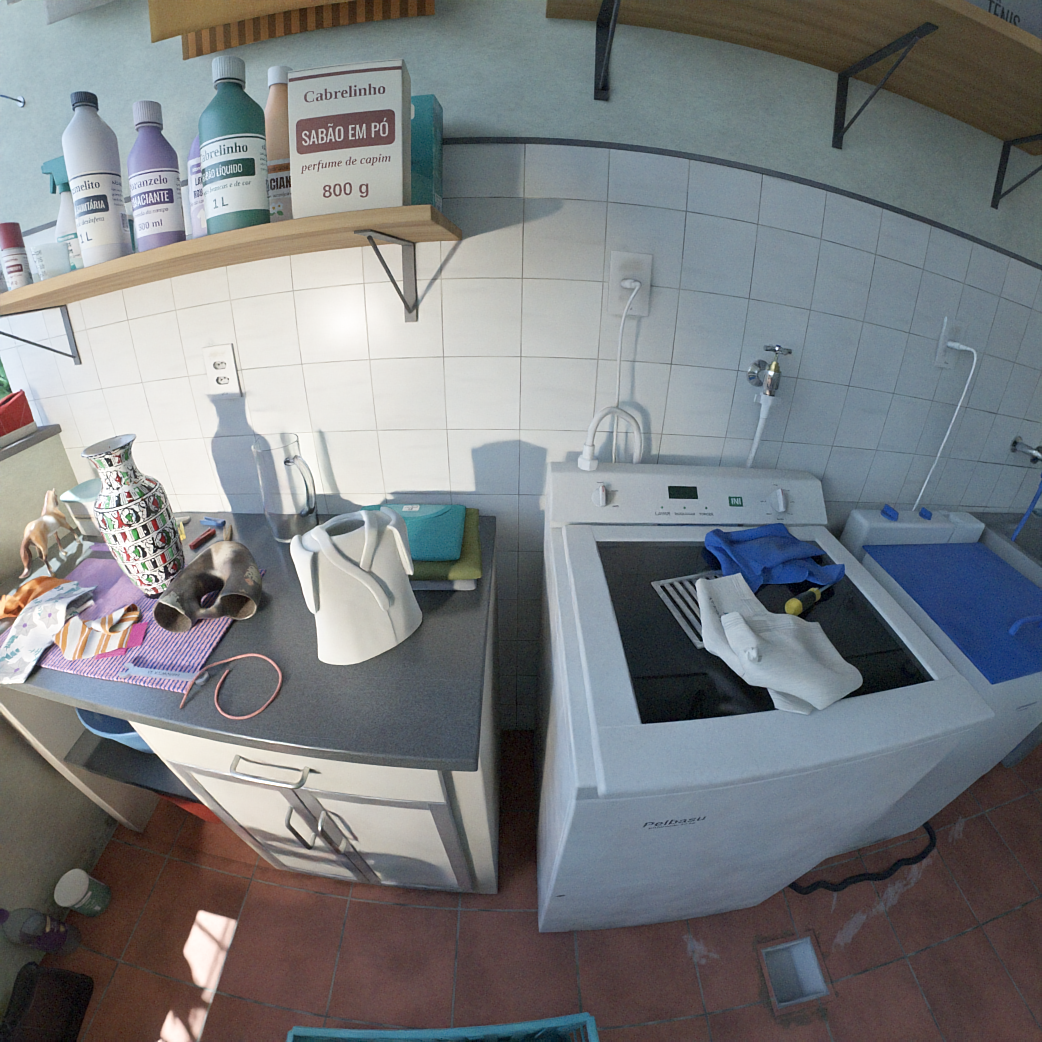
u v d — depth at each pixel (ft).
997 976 1.851
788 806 1.511
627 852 1.641
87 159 1.241
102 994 1.792
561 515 2.603
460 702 1.828
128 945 2.141
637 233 2.311
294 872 3.040
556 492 2.639
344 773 1.785
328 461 3.025
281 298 2.435
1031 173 1.632
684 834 1.563
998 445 2.962
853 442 2.985
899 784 1.577
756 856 1.878
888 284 2.361
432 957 2.572
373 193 1.497
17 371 2.450
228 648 1.977
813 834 1.792
